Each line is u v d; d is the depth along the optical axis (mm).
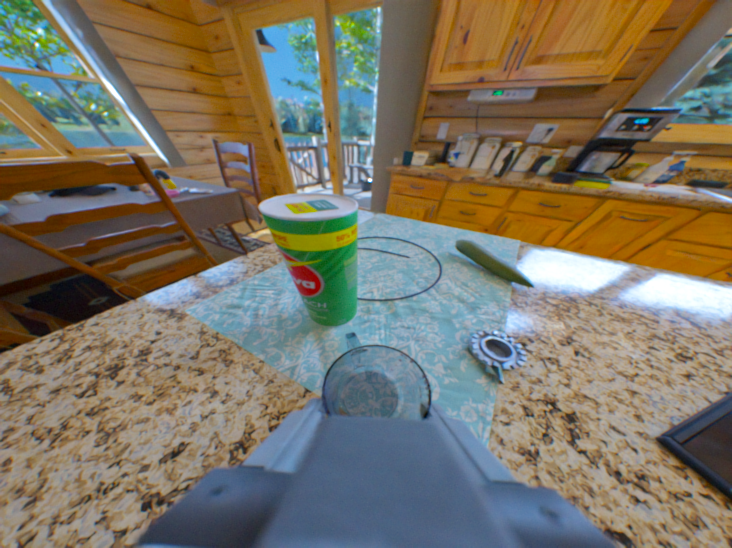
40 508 123
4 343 684
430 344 227
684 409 180
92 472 136
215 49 1872
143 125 1730
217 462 142
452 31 1008
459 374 199
